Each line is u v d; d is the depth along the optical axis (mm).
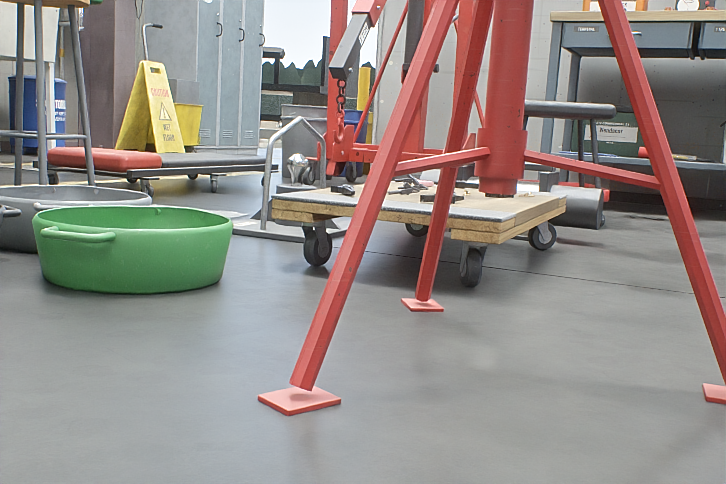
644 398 936
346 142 3761
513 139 980
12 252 1602
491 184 996
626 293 1571
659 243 2382
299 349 1045
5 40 4069
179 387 873
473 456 737
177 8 5748
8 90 4844
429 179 2379
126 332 1077
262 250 1812
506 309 1360
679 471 736
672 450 784
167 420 778
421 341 1122
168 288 1317
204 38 5795
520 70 976
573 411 875
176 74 5812
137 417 782
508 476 699
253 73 6446
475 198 1791
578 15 3259
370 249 1924
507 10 966
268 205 2208
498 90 980
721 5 3642
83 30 5008
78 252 1276
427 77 889
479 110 3782
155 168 2827
